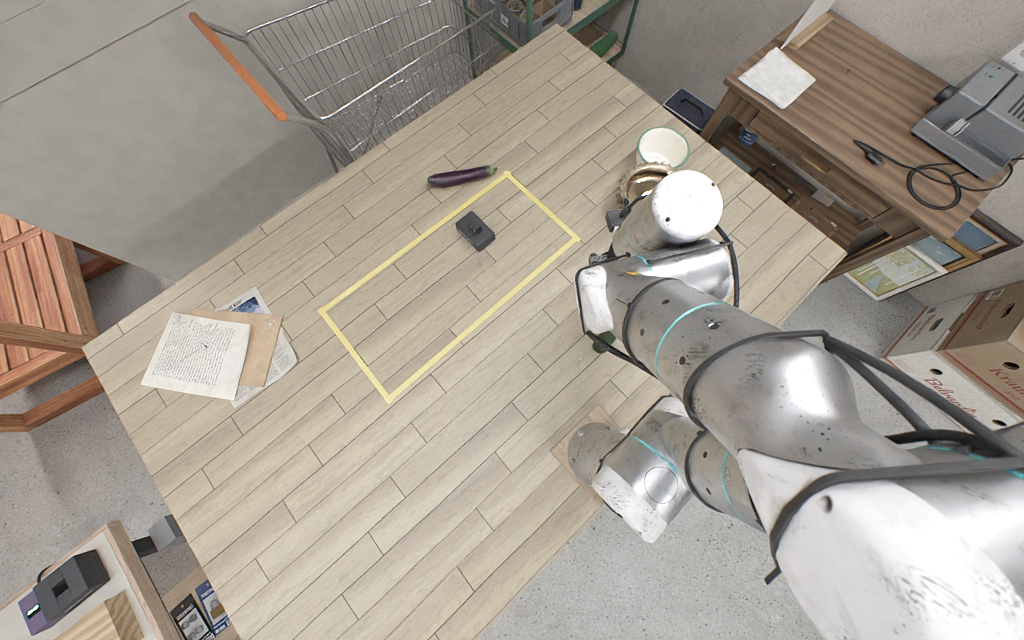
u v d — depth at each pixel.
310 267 1.084
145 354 1.015
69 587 0.821
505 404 0.966
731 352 0.272
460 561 0.865
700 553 1.564
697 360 0.294
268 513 0.899
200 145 1.440
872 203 1.241
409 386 0.982
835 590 0.179
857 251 1.841
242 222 1.810
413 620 0.833
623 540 1.581
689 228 0.476
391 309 1.044
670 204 0.477
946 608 0.138
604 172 1.165
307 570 0.863
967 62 1.238
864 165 1.192
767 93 1.270
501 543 0.875
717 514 1.605
